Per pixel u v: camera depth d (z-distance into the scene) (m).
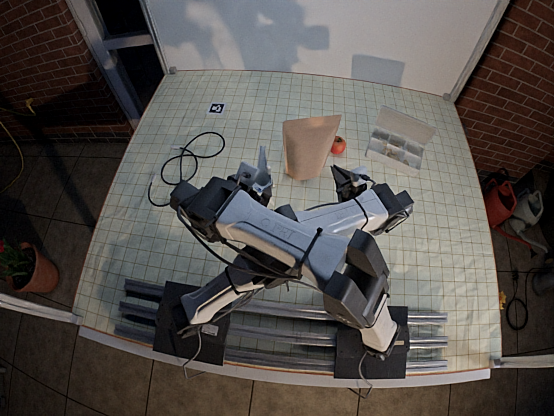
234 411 1.291
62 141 2.095
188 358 0.636
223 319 0.672
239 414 1.284
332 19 0.884
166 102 1.074
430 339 0.650
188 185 0.469
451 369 0.634
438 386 1.305
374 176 0.906
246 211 0.375
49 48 1.189
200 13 0.902
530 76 1.000
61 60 1.287
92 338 0.679
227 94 1.082
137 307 0.695
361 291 0.349
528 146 1.439
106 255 0.790
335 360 0.635
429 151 0.956
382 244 0.803
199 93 1.090
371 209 0.480
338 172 0.674
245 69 1.150
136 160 0.945
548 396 1.150
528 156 1.520
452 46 0.864
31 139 2.079
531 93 1.086
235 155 0.944
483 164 1.721
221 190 0.404
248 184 0.512
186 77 1.144
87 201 1.854
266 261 0.449
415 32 0.858
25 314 1.460
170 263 0.782
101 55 1.348
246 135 0.982
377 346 0.497
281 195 0.876
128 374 1.354
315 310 0.696
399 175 0.908
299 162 0.823
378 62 1.023
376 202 0.493
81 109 1.713
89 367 1.352
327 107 1.044
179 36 1.000
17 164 2.055
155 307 0.726
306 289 0.750
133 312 0.688
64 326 1.451
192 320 0.526
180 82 1.130
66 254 1.670
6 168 2.044
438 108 1.064
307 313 0.694
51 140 2.086
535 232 1.709
